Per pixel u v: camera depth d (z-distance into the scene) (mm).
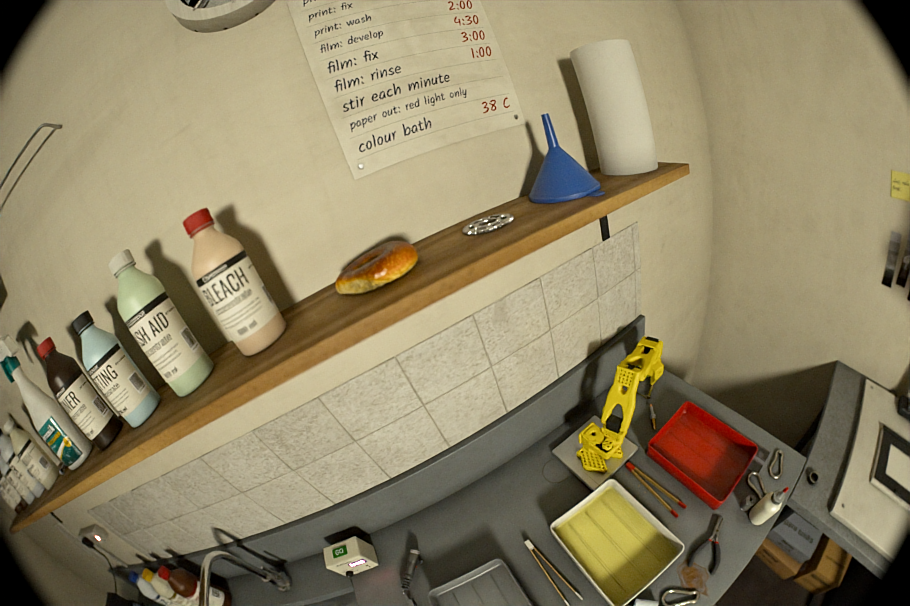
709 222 816
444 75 362
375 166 377
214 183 296
